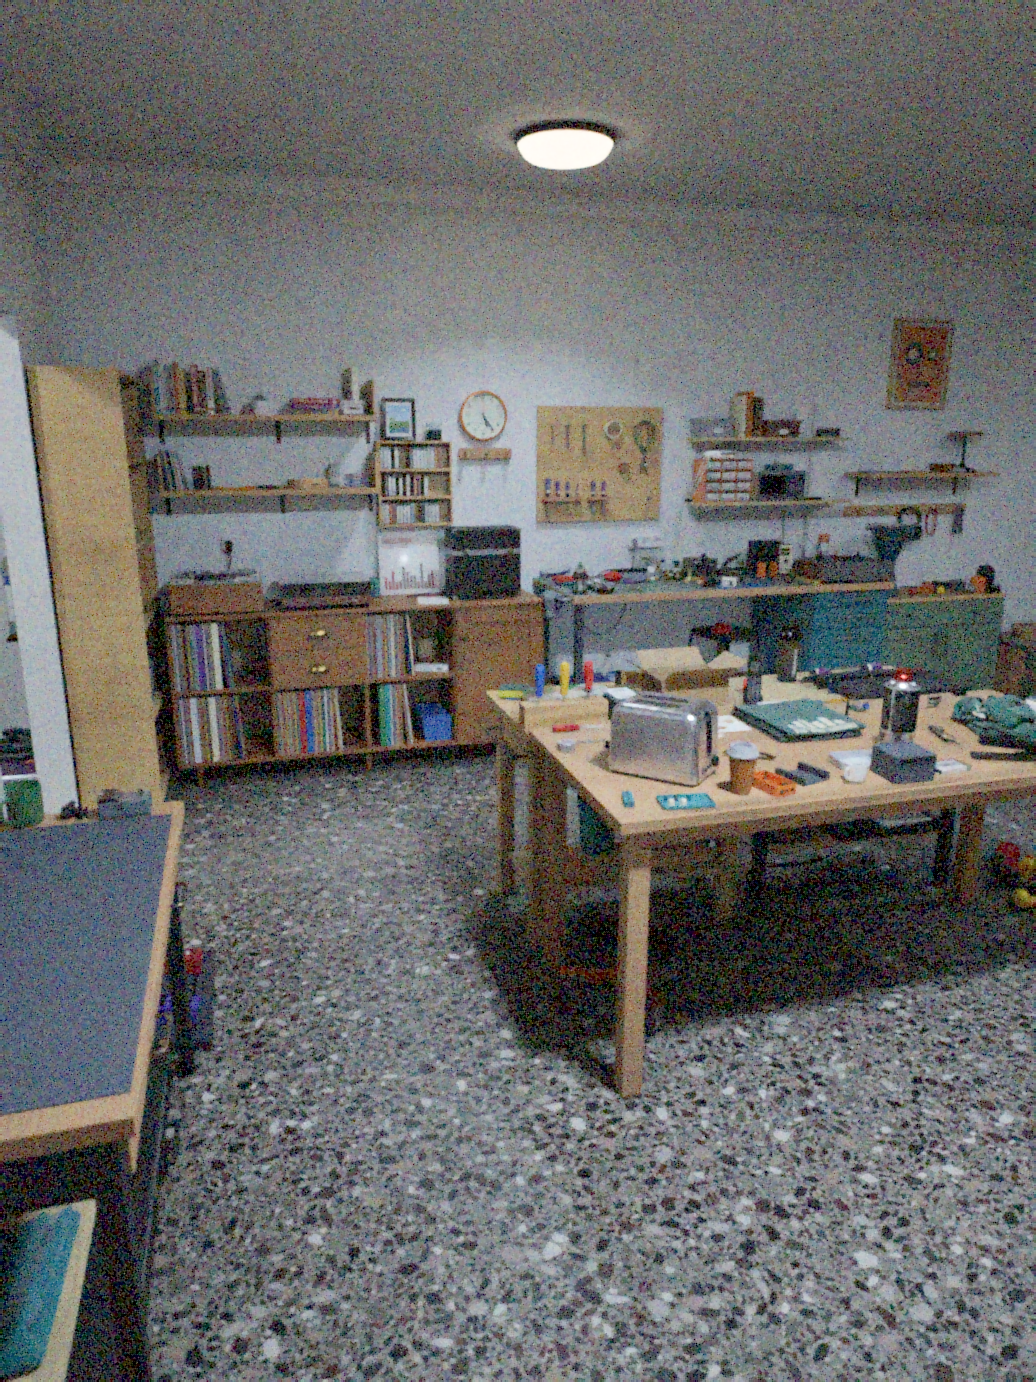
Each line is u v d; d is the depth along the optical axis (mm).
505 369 4872
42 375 3572
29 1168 1305
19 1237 1733
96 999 1545
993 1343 1772
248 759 4560
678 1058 2585
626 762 2474
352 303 4592
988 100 3366
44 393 3588
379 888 3558
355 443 4755
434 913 3371
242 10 2658
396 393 4751
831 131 3708
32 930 1759
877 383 5480
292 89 3262
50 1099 1312
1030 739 2759
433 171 4269
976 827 3356
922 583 5833
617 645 5427
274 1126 2329
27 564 3679
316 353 4602
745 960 3069
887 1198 2110
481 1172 2184
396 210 4545
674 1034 2689
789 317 5232
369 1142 2277
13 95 3321
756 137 3783
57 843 2136
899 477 5672
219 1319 1820
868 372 5447
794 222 5079
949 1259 1953
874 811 2453
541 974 2989
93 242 4232
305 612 4435
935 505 5767
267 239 4422
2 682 4570
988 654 5673
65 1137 1264
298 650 4494
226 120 3582
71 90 3272
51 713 3836
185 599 4285
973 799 2536
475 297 4744
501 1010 2801
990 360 5650
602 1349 1760
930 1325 1808
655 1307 1845
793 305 5221
